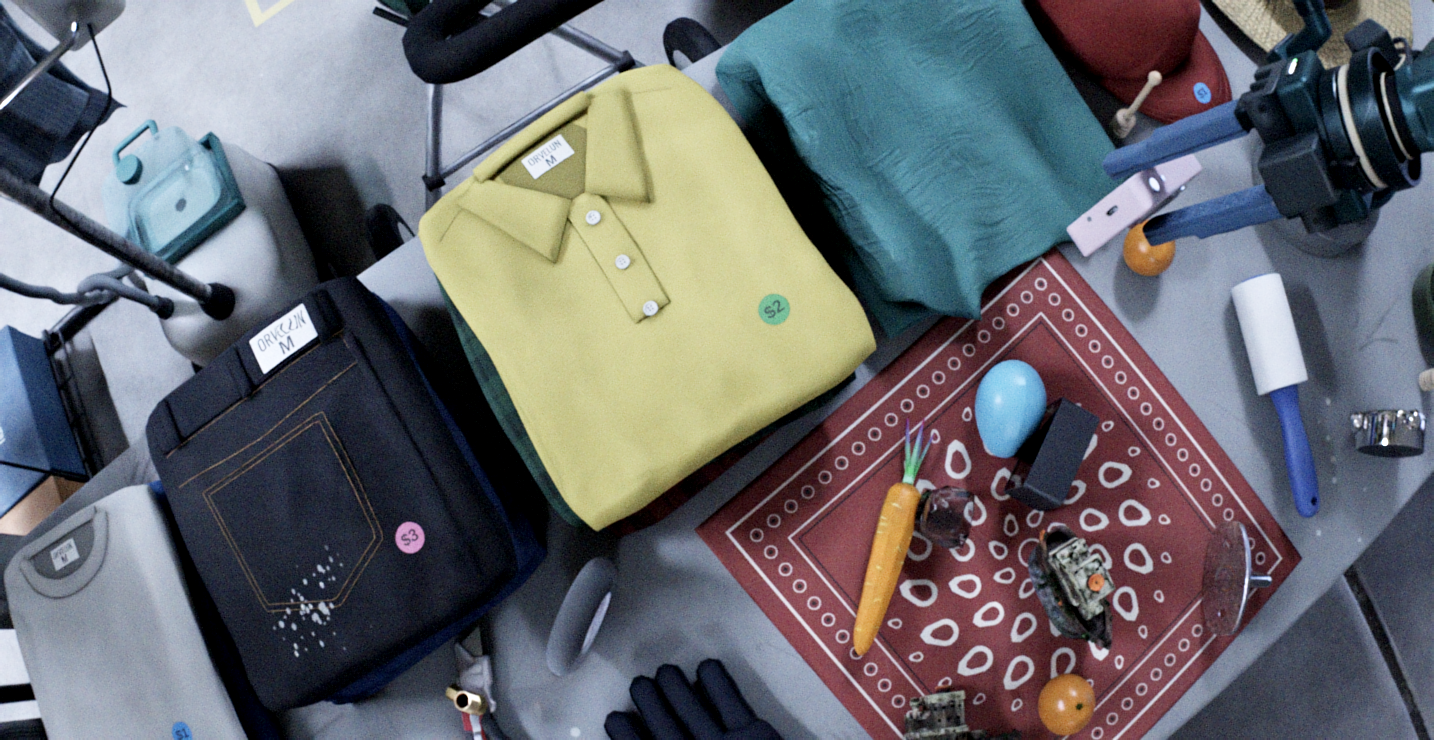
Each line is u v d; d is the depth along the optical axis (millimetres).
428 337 802
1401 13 826
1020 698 715
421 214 1623
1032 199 783
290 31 1730
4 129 854
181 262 1412
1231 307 774
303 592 650
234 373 680
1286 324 717
